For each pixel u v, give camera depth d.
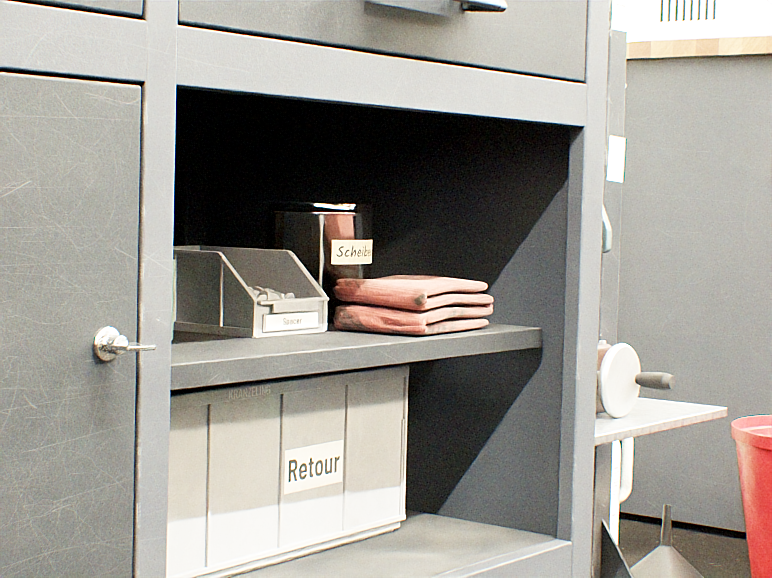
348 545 1.505
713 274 2.624
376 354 1.356
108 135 1.031
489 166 1.637
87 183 1.019
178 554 1.306
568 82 1.496
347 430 1.487
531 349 1.611
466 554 1.480
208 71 1.102
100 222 1.030
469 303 1.498
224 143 1.869
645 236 2.701
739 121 2.589
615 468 2.406
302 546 1.438
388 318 1.439
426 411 1.695
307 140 1.789
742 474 2.176
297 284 1.473
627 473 2.505
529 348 1.559
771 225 2.559
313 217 1.548
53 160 0.995
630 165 2.715
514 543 1.532
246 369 1.223
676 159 2.661
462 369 1.665
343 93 1.224
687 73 2.644
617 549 2.135
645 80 2.693
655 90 2.682
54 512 1.011
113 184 1.037
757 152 2.571
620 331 2.736
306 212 1.547
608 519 2.164
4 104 0.962
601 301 2.117
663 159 2.676
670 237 2.672
